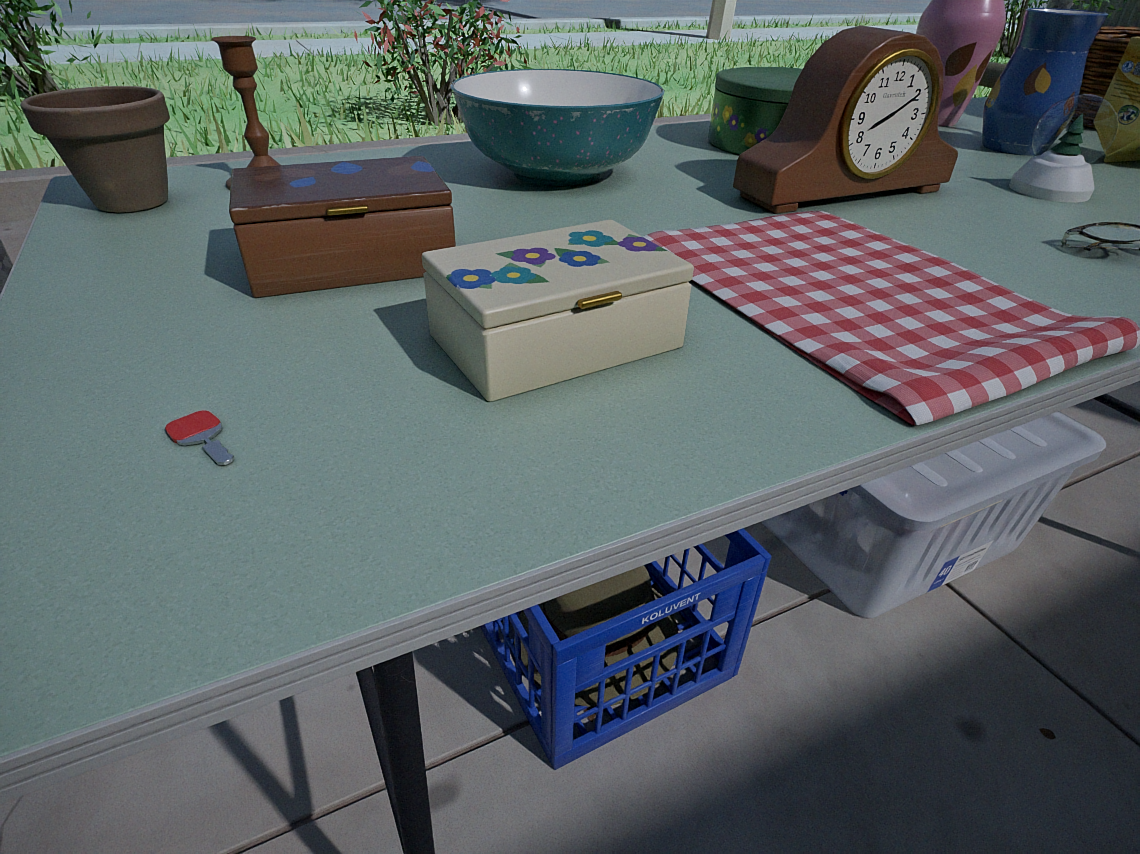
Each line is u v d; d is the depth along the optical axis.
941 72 0.692
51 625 0.268
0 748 0.228
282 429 0.378
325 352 0.449
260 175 0.538
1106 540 1.377
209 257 0.574
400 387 0.417
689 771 0.969
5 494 0.329
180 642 0.264
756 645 1.147
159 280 0.534
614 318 0.421
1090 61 1.053
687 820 0.915
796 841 0.897
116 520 0.317
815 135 0.682
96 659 0.256
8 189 2.633
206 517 0.320
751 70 0.962
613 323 0.423
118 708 0.241
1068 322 0.491
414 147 0.893
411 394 0.411
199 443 0.365
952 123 1.092
